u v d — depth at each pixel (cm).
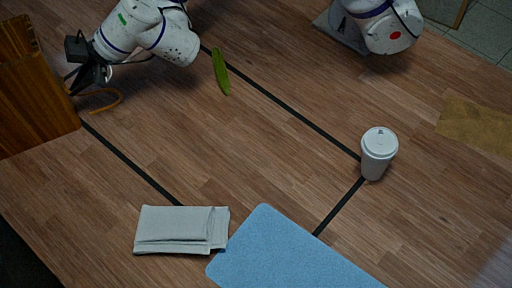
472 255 118.8
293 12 164.2
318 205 127.2
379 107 142.6
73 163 136.6
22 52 128.7
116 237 124.7
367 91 145.8
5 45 125.1
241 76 150.6
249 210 127.2
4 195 132.1
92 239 124.6
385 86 146.6
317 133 138.8
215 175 132.9
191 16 165.0
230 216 126.5
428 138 136.5
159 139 139.7
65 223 127.2
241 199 128.9
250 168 133.7
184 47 126.5
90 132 141.8
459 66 149.5
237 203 128.4
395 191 128.5
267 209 126.8
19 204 130.6
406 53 153.0
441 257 118.9
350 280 116.5
